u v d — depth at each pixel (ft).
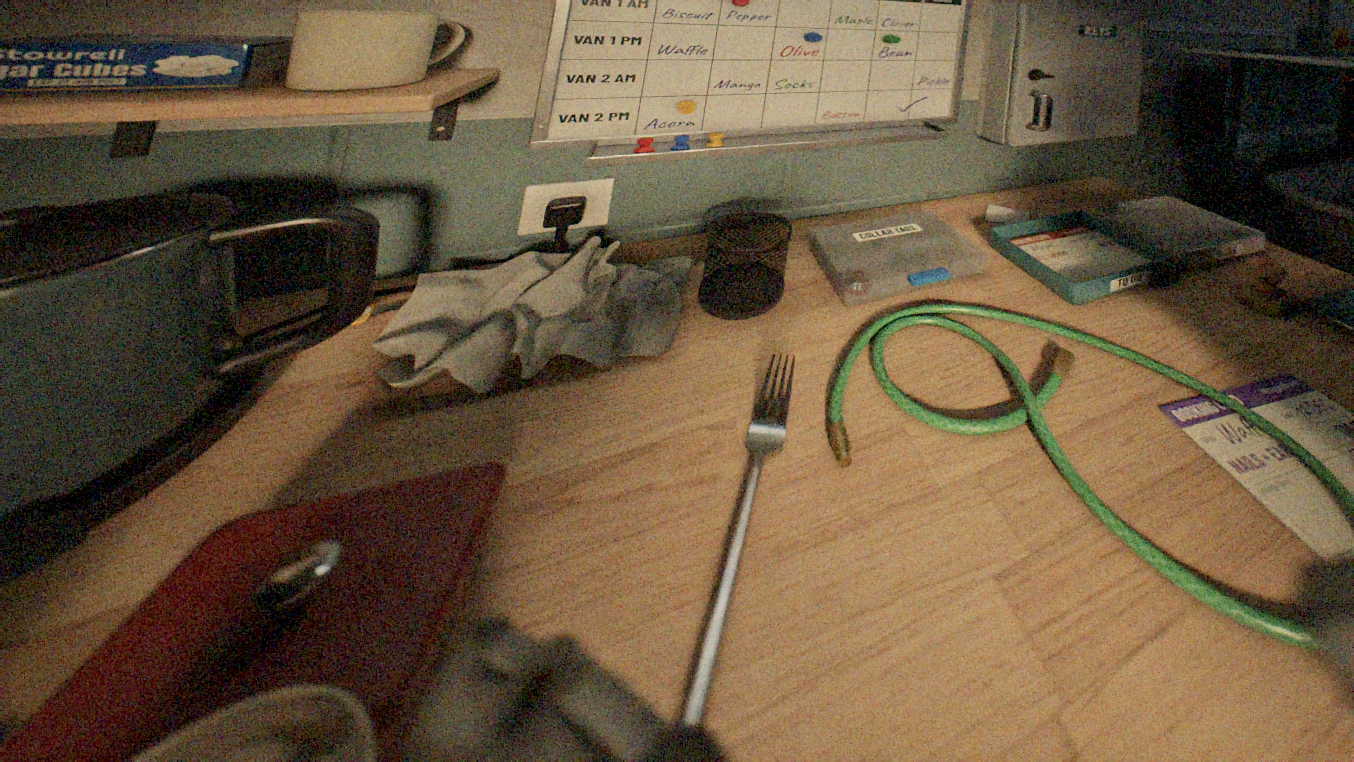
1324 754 0.563
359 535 0.633
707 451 0.908
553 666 0.299
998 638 0.654
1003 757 0.549
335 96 1.024
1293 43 3.608
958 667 0.623
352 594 0.571
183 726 0.464
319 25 1.058
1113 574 0.737
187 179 1.256
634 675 0.601
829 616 0.669
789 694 0.591
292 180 1.339
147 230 0.838
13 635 0.610
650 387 1.052
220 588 0.571
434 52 1.367
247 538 0.624
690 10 1.751
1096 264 1.648
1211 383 1.145
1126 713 0.589
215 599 0.561
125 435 0.777
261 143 1.314
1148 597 0.710
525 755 0.265
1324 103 2.872
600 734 0.268
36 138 1.160
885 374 1.102
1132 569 0.745
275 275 1.327
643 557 0.729
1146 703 0.598
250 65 1.066
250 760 0.381
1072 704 0.594
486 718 0.284
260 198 1.312
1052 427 0.999
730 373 1.104
